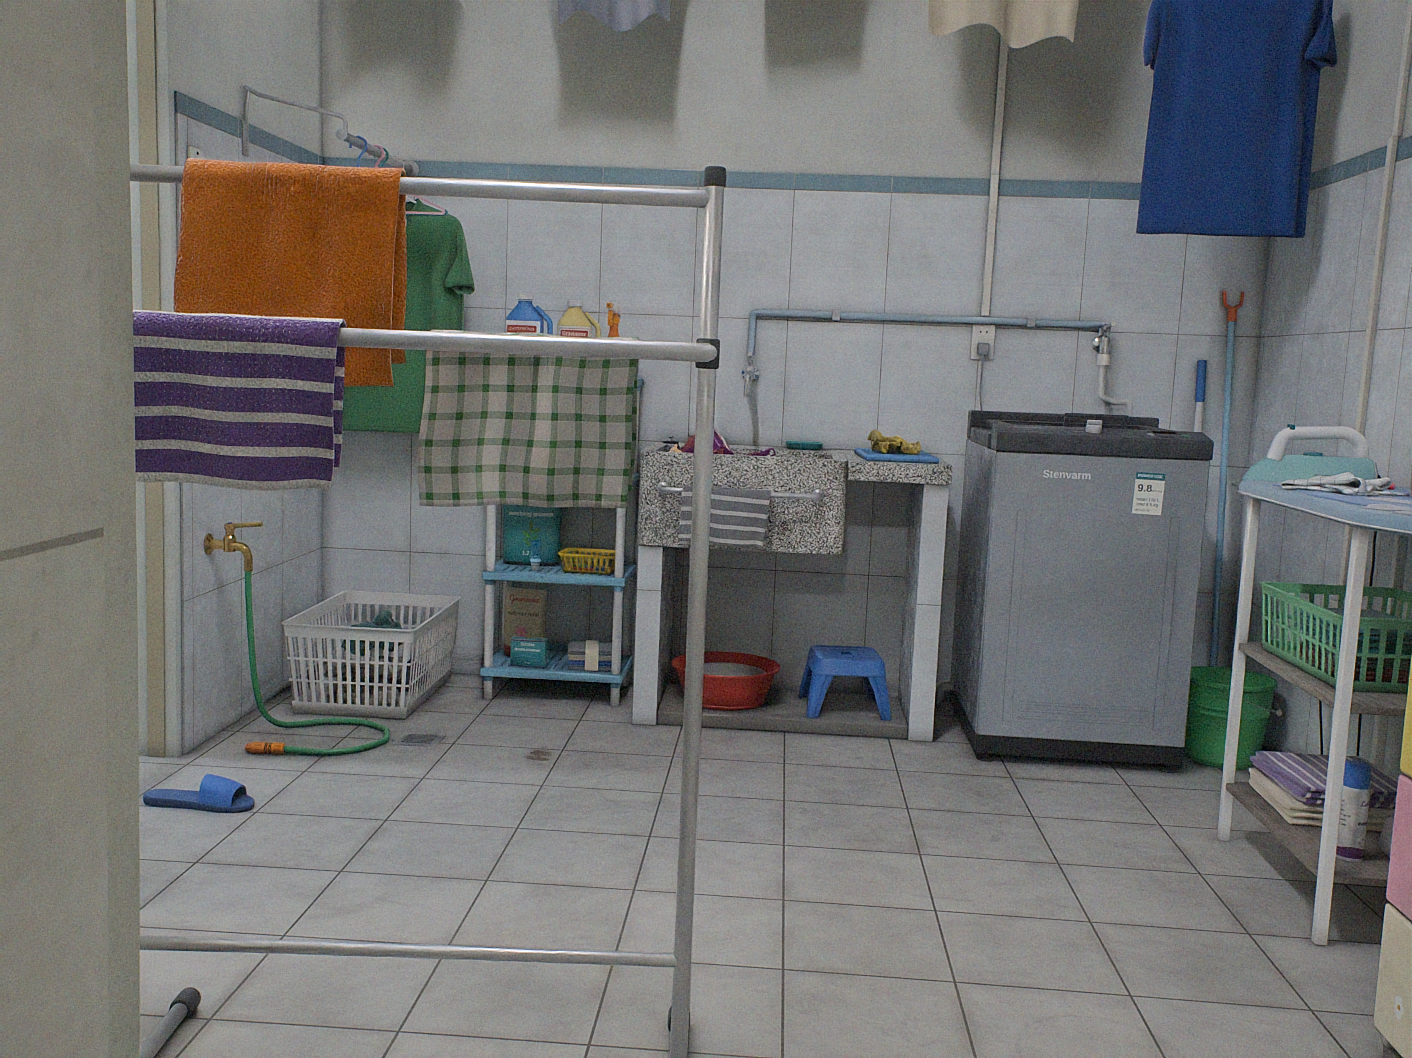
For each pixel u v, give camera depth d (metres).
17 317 0.352
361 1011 2.112
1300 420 3.677
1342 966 2.434
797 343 4.124
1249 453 4.060
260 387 1.539
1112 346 4.060
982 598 3.580
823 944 2.420
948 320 4.062
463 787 3.205
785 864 2.796
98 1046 0.415
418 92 4.116
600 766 3.411
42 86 0.359
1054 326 4.049
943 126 4.021
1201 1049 2.108
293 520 4.043
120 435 0.408
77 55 0.375
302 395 1.540
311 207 1.701
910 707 3.751
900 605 4.205
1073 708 3.553
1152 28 3.471
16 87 0.347
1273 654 2.888
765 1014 2.152
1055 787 3.399
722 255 4.106
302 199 1.696
